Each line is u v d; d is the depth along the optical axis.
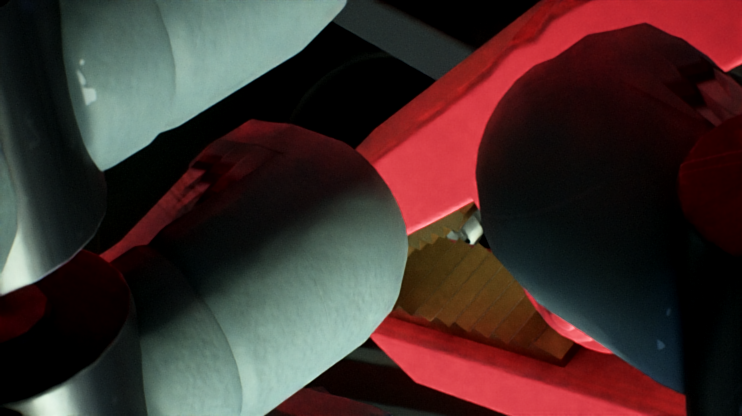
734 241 0.101
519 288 0.224
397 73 0.283
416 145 0.200
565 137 0.113
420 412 0.284
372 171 0.117
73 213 0.098
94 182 0.100
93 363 0.102
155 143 0.306
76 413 0.102
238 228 0.111
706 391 0.107
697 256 0.103
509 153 0.116
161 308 0.107
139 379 0.106
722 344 0.104
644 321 0.109
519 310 0.221
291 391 0.114
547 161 0.114
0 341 0.103
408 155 0.202
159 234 0.110
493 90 0.186
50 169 0.096
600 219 0.110
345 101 0.283
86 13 0.096
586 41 0.118
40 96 0.094
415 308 0.228
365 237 0.114
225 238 0.110
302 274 0.112
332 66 0.288
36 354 0.103
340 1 0.107
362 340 0.118
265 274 0.110
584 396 0.212
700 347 0.106
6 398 0.100
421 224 0.210
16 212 0.093
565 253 0.113
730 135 0.108
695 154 0.107
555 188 0.113
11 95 0.093
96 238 0.307
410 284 0.231
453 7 0.256
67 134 0.096
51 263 0.097
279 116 0.299
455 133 0.195
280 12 0.103
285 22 0.104
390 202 0.117
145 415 0.107
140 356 0.106
